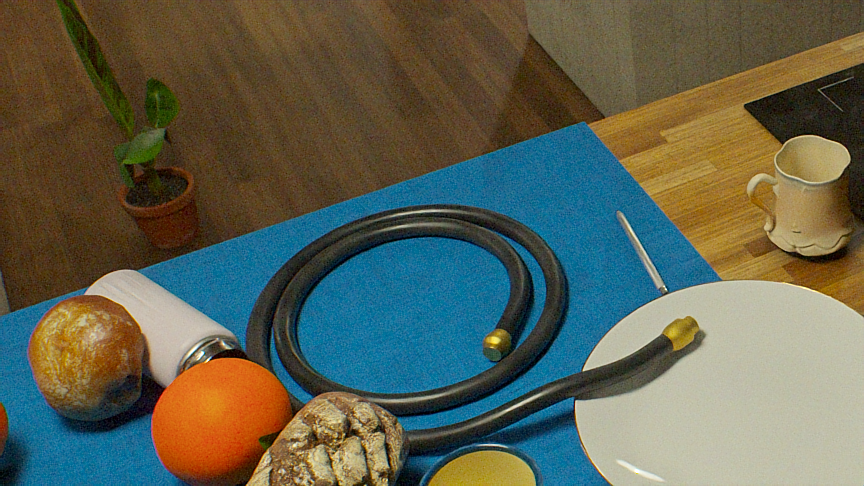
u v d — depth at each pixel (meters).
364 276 1.166
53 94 2.966
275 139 2.847
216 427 0.921
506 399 1.055
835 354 1.083
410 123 2.900
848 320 1.098
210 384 0.934
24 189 2.700
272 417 0.949
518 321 1.105
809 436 1.020
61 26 3.189
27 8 3.251
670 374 1.069
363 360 1.086
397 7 3.282
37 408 1.040
